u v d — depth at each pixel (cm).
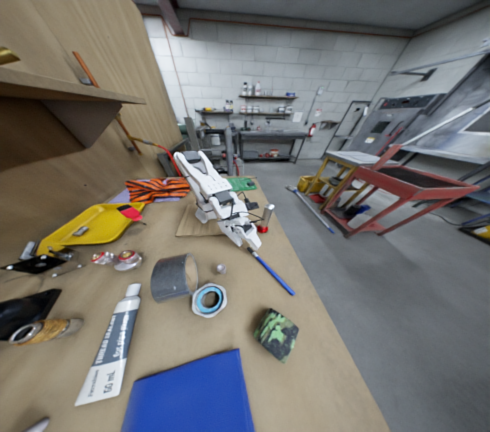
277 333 17.4
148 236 36.5
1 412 14.8
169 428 14.0
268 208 29.4
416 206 187.7
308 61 238.2
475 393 61.1
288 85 262.1
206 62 227.7
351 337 76.0
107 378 16.2
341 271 108.7
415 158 235.3
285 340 16.9
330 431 14.2
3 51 19.2
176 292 19.5
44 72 37.0
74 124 40.2
